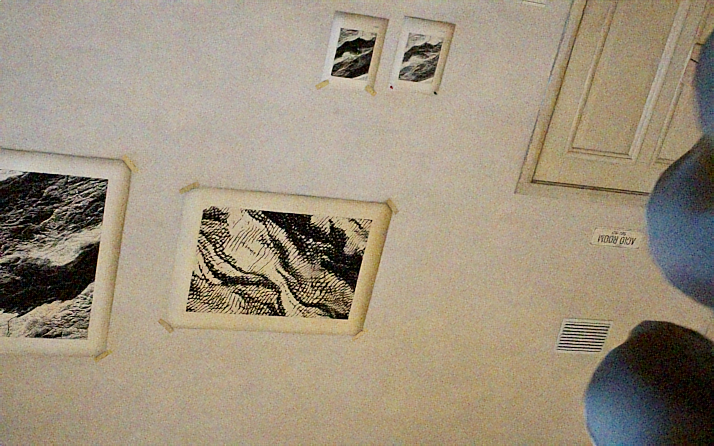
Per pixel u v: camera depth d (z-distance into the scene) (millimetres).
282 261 3761
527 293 4139
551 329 4253
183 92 3389
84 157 3386
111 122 3366
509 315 4162
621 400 89
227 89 3427
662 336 92
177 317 3743
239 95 3447
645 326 96
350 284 3886
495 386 4302
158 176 3491
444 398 4254
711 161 81
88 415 3819
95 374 3752
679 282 84
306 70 3474
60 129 3329
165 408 3899
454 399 4271
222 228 3638
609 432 90
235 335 3846
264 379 3966
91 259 3551
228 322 3812
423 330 4075
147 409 3878
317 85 3506
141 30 3265
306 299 3861
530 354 4280
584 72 3776
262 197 3626
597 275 4198
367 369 4082
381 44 3506
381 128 3645
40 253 3490
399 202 3794
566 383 4404
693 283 82
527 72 3709
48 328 3620
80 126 3343
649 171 4049
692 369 89
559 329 4265
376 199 3762
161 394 3867
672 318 4412
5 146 3304
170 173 3498
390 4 3456
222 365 3886
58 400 3756
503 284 4087
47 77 3247
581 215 4047
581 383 4428
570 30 3669
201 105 3426
